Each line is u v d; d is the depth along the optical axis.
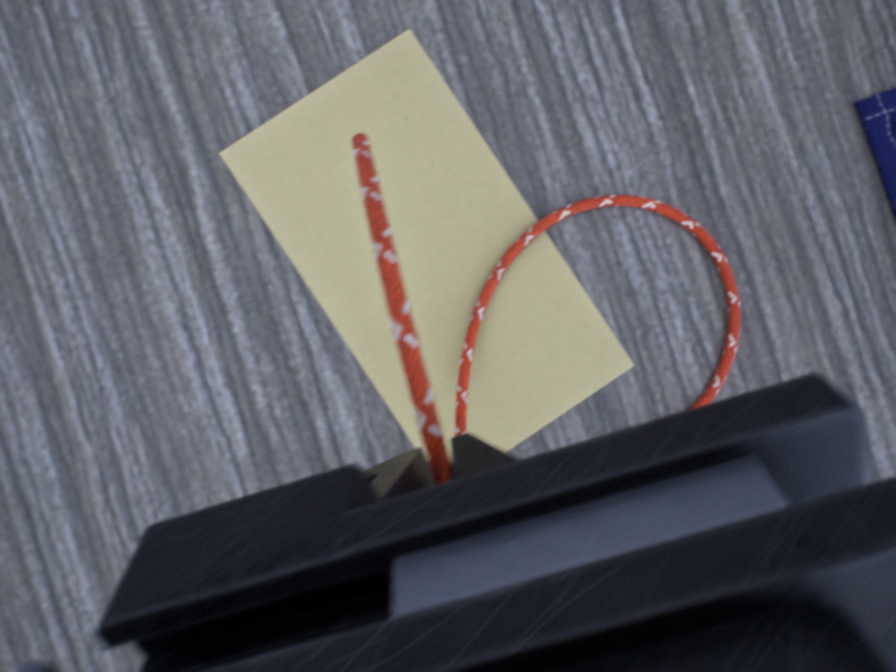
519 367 0.243
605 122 0.246
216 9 0.244
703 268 0.246
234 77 0.244
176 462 0.242
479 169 0.244
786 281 0.247
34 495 0.241
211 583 0.075
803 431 0.068
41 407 0.241
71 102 0.243
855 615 0.056
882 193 0.248
